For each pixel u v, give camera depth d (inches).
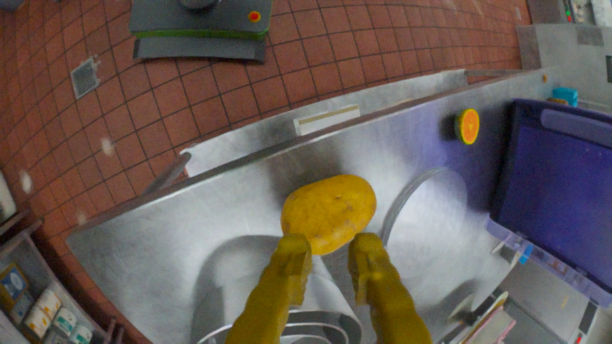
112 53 30.71
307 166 9.44
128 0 27.89
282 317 2.87
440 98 10.39
